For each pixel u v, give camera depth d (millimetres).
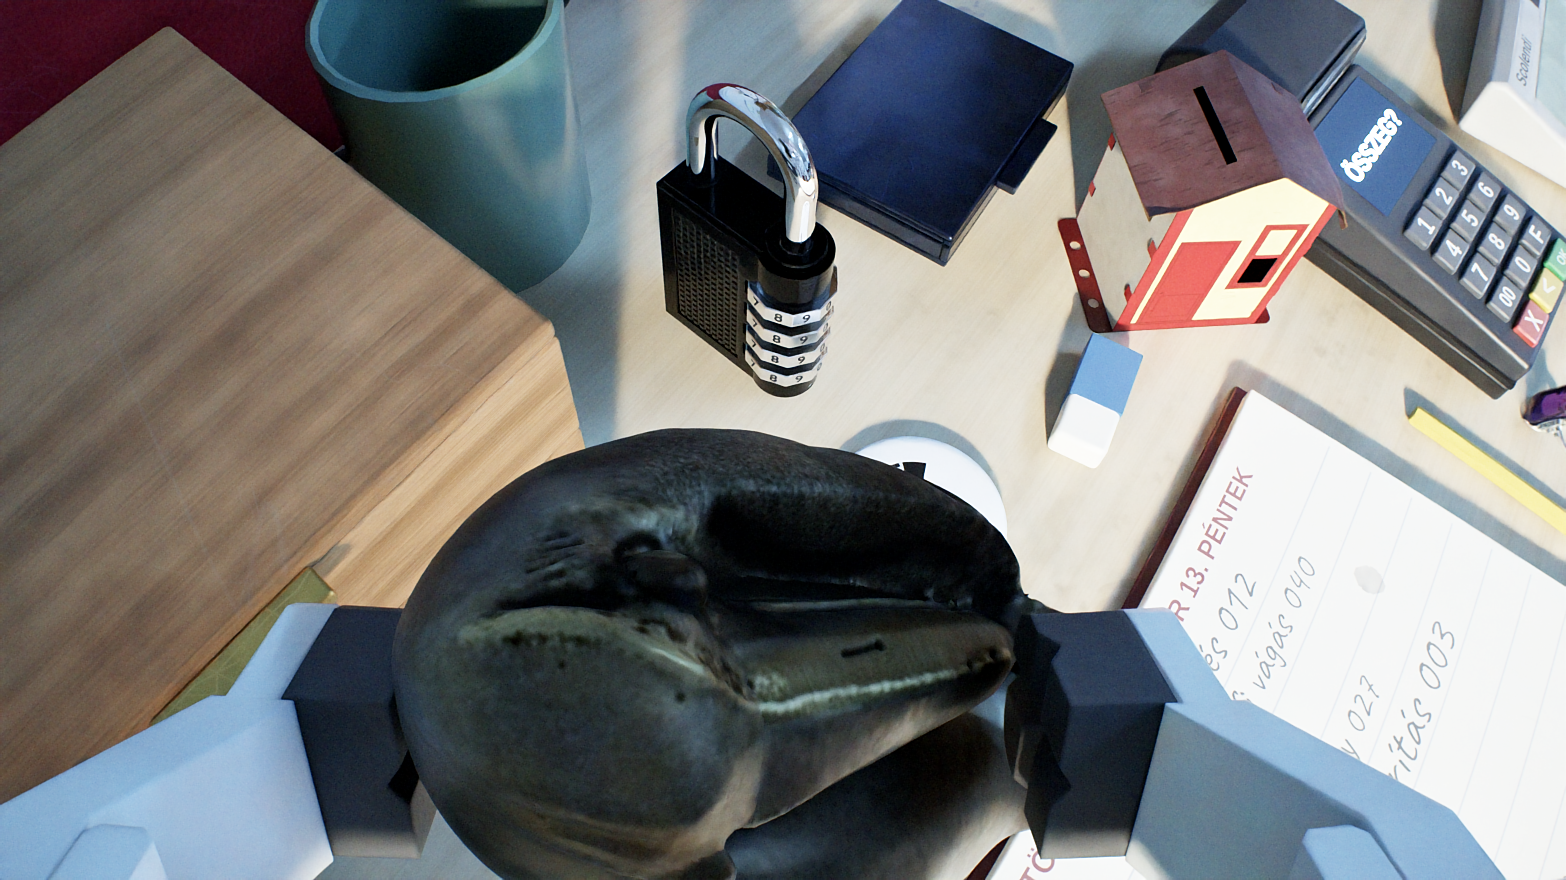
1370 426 342
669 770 69
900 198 359
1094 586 310
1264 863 76
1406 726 281
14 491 181
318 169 223
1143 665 88
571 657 68
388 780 84
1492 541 312
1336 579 304
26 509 180
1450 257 339
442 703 69
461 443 202
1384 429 342
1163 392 345
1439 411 347
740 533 87
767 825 84
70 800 65
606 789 68
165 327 201
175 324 201
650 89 403
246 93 234
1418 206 352
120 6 292
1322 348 358
